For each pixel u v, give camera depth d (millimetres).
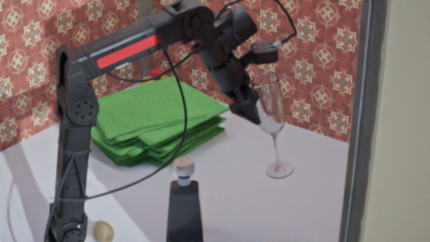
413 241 1102
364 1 783
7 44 1795
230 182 1749
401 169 946
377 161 860
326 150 1883
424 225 1129
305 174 1780
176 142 1816
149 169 1802
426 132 994
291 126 2000
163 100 1922
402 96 870
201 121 1846
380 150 858
